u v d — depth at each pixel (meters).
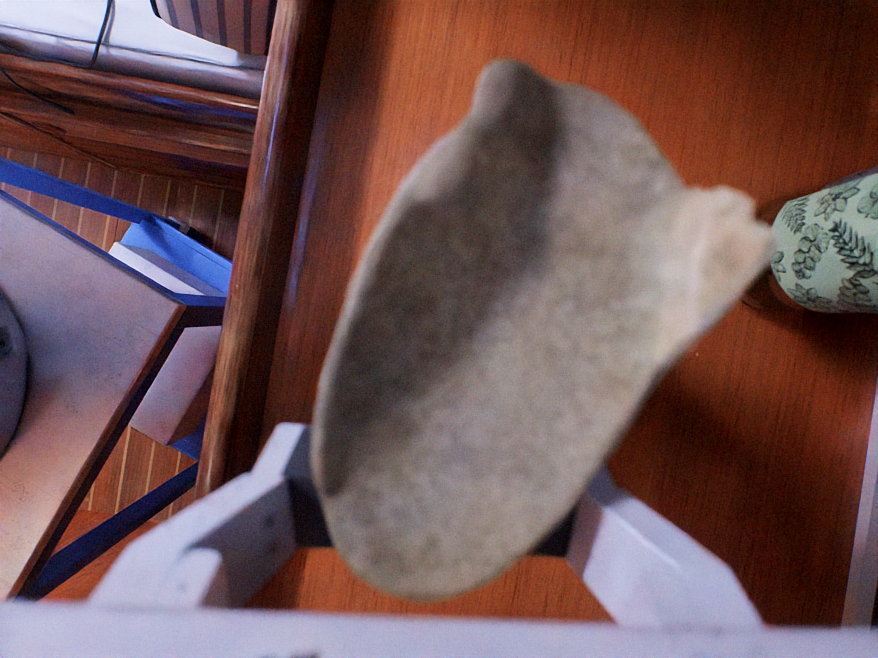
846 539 0.294
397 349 0.078
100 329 0.432
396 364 0.078
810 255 0.216
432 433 0.081
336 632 0.051
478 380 0.083
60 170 1.094
